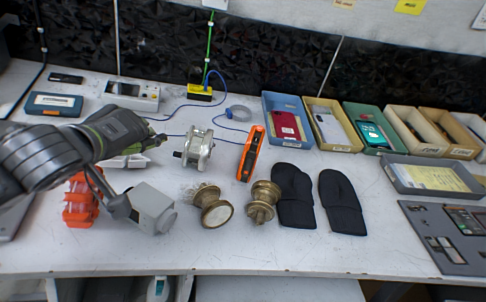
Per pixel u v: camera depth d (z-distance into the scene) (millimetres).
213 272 607
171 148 805
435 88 1142
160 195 627
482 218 860
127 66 969
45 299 1316
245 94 1069
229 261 618
